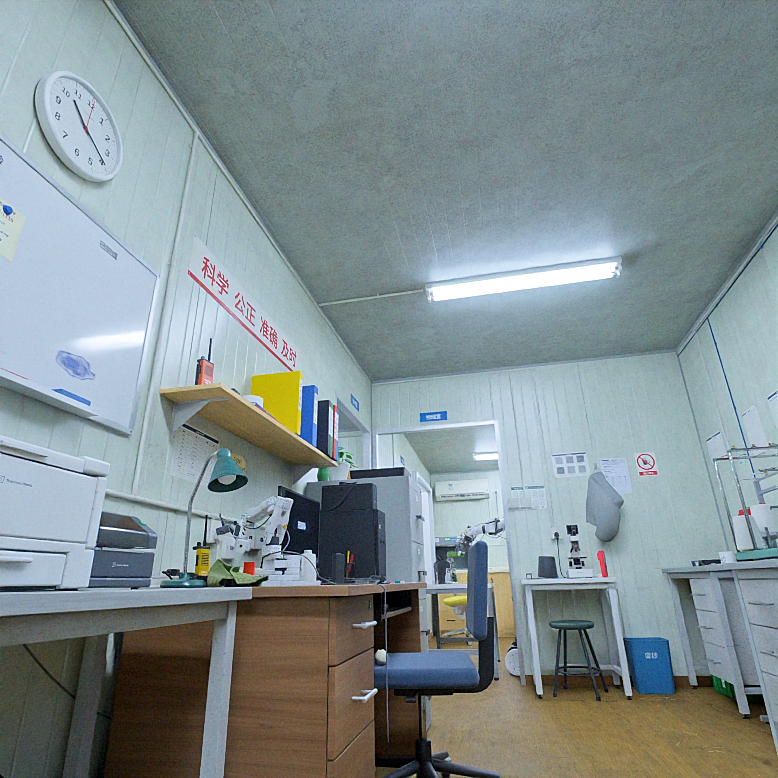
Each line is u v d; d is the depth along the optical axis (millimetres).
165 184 1876
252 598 1335
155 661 1331
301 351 3116
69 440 1329
